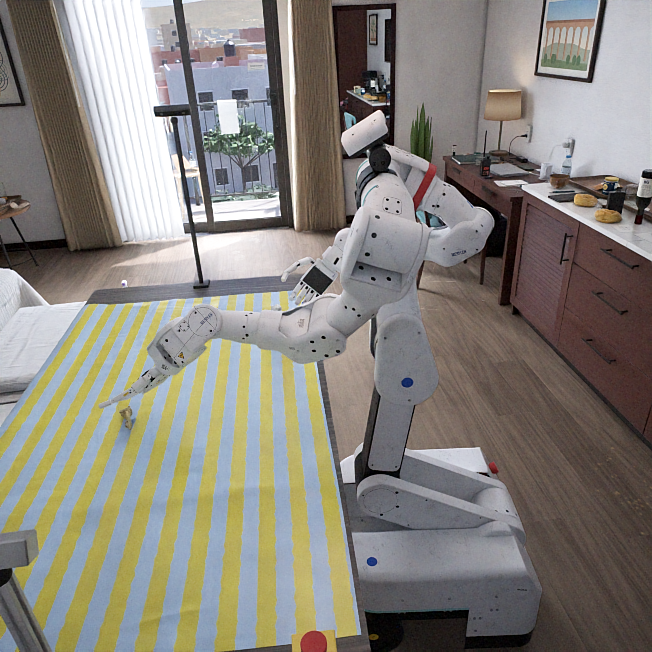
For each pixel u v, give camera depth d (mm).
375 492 1531
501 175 3735
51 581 1007
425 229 1016
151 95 4541
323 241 4946
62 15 4214
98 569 1025
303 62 4469
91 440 1359
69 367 1667
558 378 2897
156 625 923
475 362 3068
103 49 4301
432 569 1481
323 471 1228
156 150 4803
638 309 2285
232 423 1394
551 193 2978
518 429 2548
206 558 1036
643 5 2838
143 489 1203
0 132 4589
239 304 2011
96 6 4189
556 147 3800
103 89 4436
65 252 4979
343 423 2641
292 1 4269
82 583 998
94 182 4697
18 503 1182
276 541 1065
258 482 1205
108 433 1381
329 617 922
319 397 1477
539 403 2714
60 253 4961
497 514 1616
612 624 1709
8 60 4346
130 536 1091
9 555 539
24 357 2236
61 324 2459
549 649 1650
